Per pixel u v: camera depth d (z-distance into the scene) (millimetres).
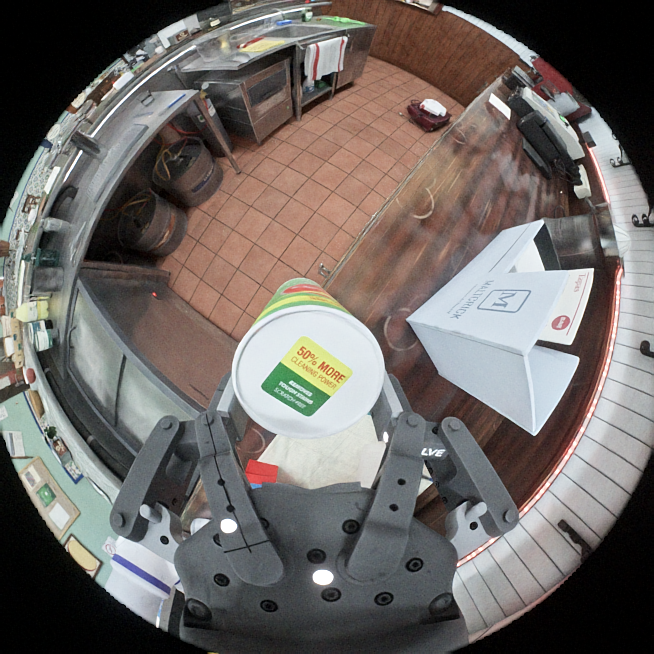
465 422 376
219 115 784
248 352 82
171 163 791
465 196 308
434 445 72
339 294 316
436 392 355
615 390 109
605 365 156
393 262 316
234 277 1286
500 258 243
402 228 309
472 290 240
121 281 715
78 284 415
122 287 690
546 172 287
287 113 978
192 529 330
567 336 148
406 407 90
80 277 424
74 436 299
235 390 84
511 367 133
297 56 429
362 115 1151
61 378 421
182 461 65
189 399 554
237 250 1262
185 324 943
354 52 543
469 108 267
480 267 275
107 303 521
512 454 305
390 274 318
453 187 304
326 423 99
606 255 125
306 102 949
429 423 81
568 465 153
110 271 632
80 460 304
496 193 311
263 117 855
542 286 130
